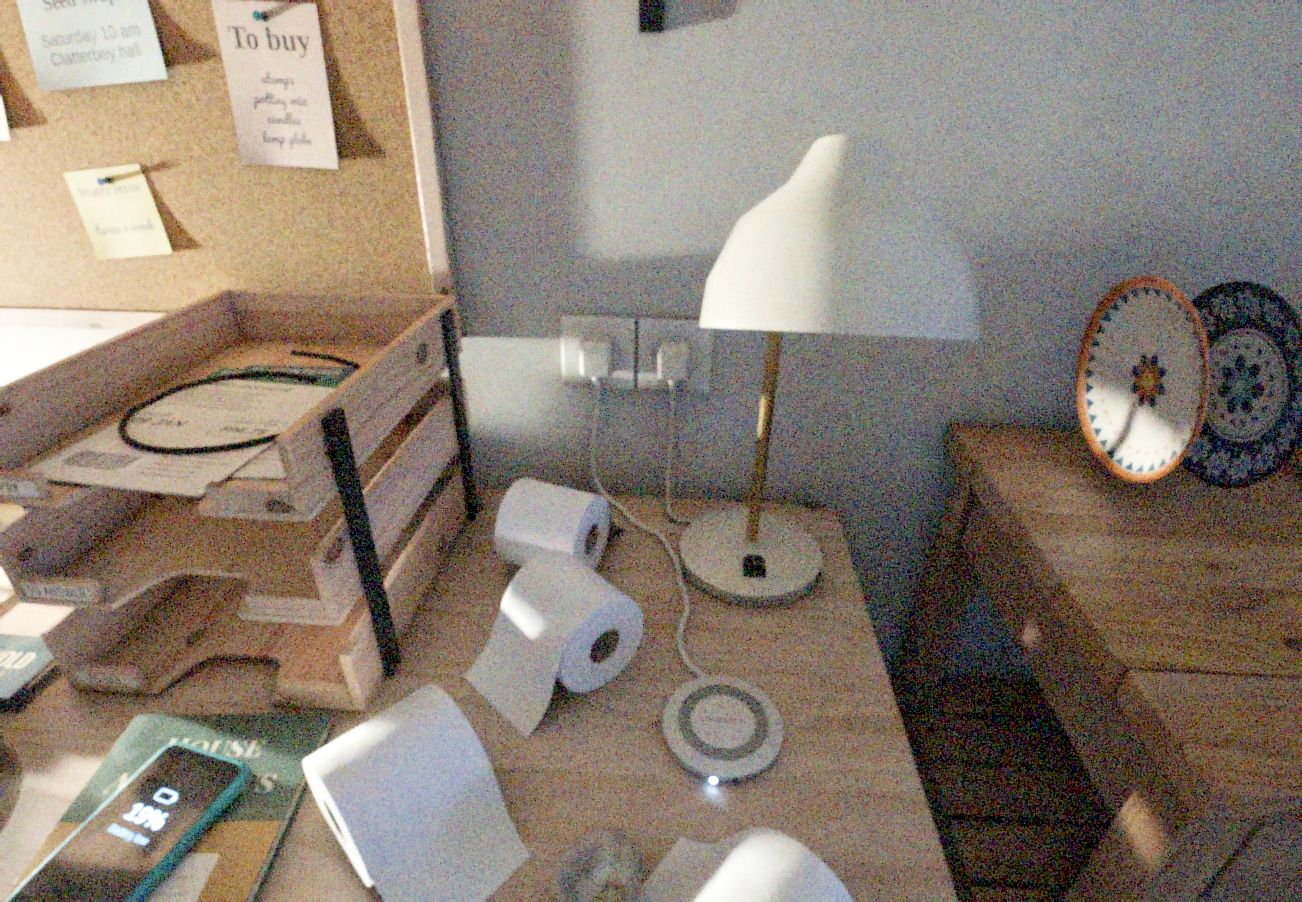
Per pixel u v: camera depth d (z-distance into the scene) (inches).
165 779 17.42
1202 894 17.01
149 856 15.65
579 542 25.11
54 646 20.10
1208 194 24.71
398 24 23.10
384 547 21.51
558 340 29.33
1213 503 23.96
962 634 36.31
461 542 28.66
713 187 25.80
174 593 24.76
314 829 17.45
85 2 23.36
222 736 19.13
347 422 18.71
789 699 21.66
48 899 14.64
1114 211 25.25
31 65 24.52
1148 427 22.95
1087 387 26.06
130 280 28.64
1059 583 20.17
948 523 30.71
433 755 16.05
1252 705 15.81
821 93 23.95
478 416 31.45
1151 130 23.80
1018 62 23.05
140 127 25.48
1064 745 32.62
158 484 17.71
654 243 27.01
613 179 25.88
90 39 23.94
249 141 25.36
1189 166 24.29
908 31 22.82
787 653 23.44
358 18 23.27
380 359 20.60
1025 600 24.21
